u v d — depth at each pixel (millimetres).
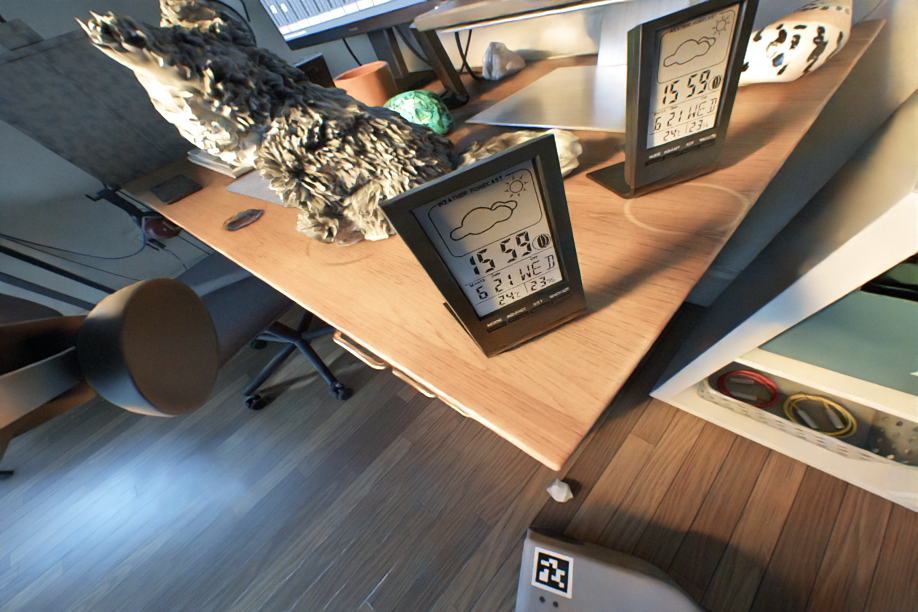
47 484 1061
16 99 571
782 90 299
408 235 109
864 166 350
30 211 1093
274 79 209
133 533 874
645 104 191
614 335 175
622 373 160
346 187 262
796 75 293
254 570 741
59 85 590
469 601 615
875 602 499
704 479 649
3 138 982
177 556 805
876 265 247
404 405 929
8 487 1094
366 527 743
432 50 432
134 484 977
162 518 882
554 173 113
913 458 511
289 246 334
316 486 835
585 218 246
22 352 53
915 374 348
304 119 218
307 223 271
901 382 368
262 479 885
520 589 508
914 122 291
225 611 702
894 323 310
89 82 608
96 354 53
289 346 1052
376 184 260
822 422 636
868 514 562
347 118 229
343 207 279
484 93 514
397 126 241
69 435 1189
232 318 700
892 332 319
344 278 272
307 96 224
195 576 764
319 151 229
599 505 663
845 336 354
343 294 258
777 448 638
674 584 488
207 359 87
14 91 565
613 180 263
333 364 1100
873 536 544
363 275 268
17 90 566
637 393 792
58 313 683
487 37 609
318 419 969
